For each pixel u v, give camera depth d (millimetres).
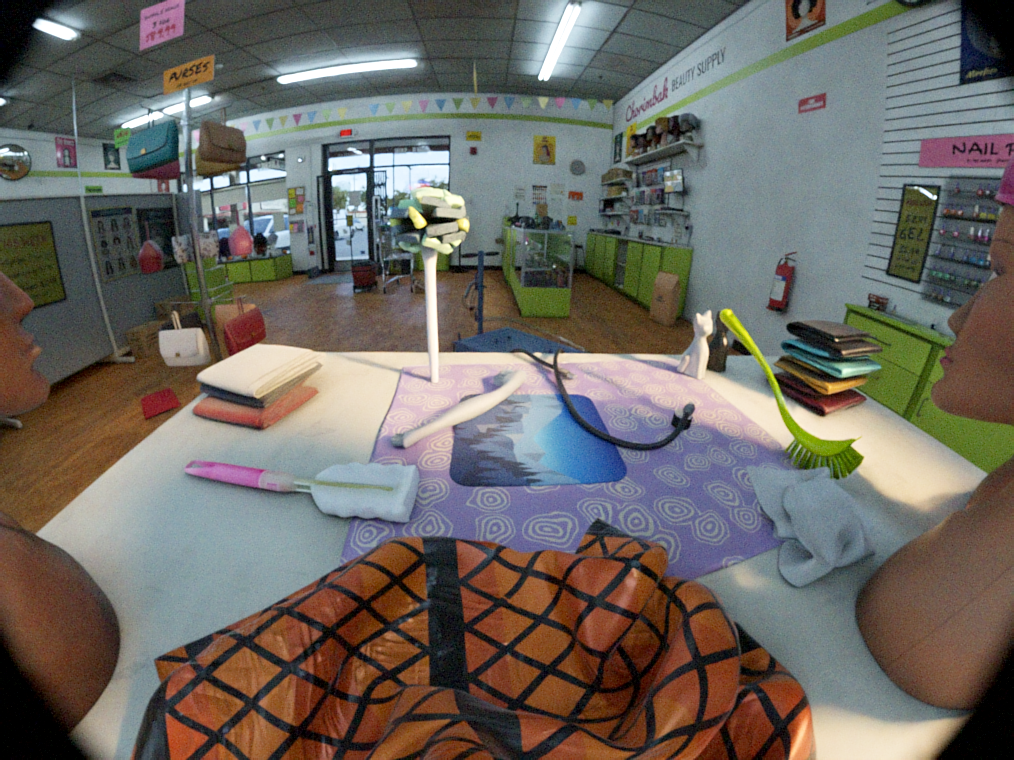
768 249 2558
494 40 3607
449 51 3902
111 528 185
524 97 5173
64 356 1649
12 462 902
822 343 427
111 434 1342
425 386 491
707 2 2206
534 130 5992
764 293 2660
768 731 89
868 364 426
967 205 889
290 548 222
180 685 88
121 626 122
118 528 188
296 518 251
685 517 271
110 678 91
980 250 860
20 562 78
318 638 134
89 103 2550
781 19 1741
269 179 5906
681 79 3463
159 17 1279
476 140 6006
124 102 2970
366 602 167
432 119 5774
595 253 6336
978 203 826
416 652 164
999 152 663
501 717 100
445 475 321
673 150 3790
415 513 274
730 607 186
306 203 5633
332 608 150
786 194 2248
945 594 97
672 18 2634
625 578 177
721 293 3309
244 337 1117
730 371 578
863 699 101
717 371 569
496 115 5831
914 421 1102
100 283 1983
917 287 1253
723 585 203
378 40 3394
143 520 205
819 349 439
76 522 175
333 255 6731
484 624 186
